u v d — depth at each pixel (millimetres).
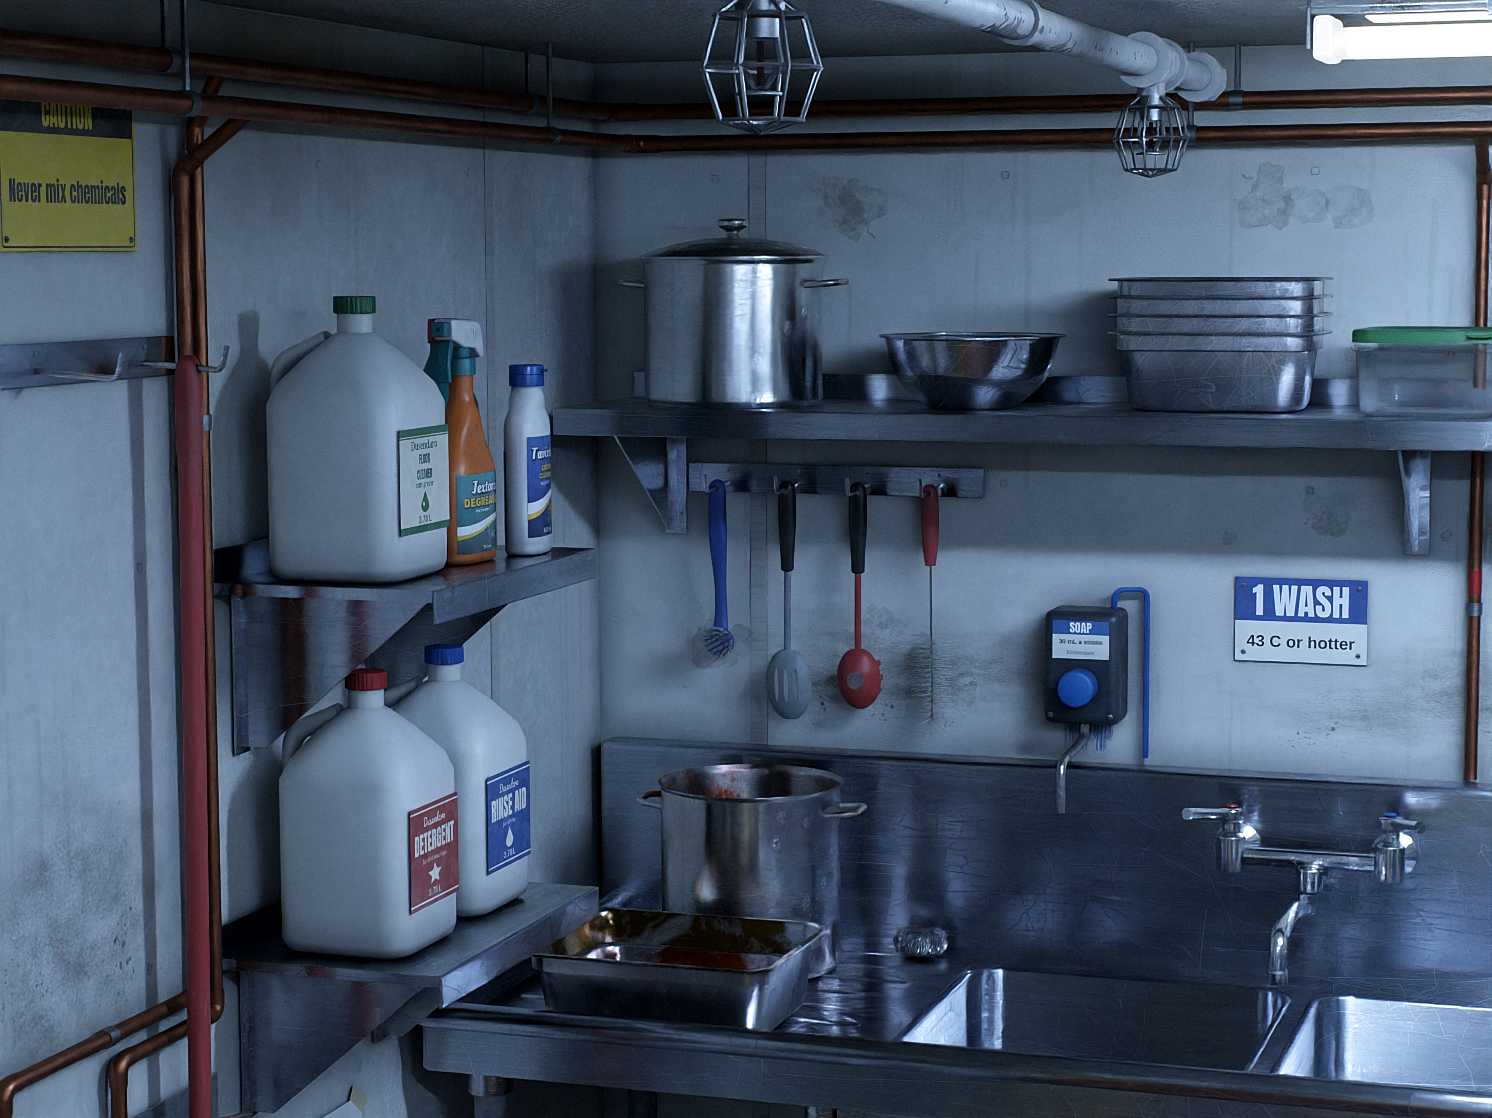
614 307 4024
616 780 4039
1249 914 3771
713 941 3653
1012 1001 3800
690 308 3694
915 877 3913
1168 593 3815
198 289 2943
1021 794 3853
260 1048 3119
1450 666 3708
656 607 4049
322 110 3000
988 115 3827
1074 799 3831
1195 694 3817
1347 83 3675
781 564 3919
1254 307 3519
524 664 3827
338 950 3050
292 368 3068
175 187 2904
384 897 3025
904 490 3909
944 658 3870
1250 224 3732
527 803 3323
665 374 3729
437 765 3094
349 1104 3363
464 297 3611
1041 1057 3233
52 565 2737
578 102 3799
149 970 2927
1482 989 3685
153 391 2903
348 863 3033
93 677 2812
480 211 3649
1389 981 3721
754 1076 3348
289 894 3061
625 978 3446
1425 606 3710
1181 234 3762
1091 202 3795
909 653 3938
